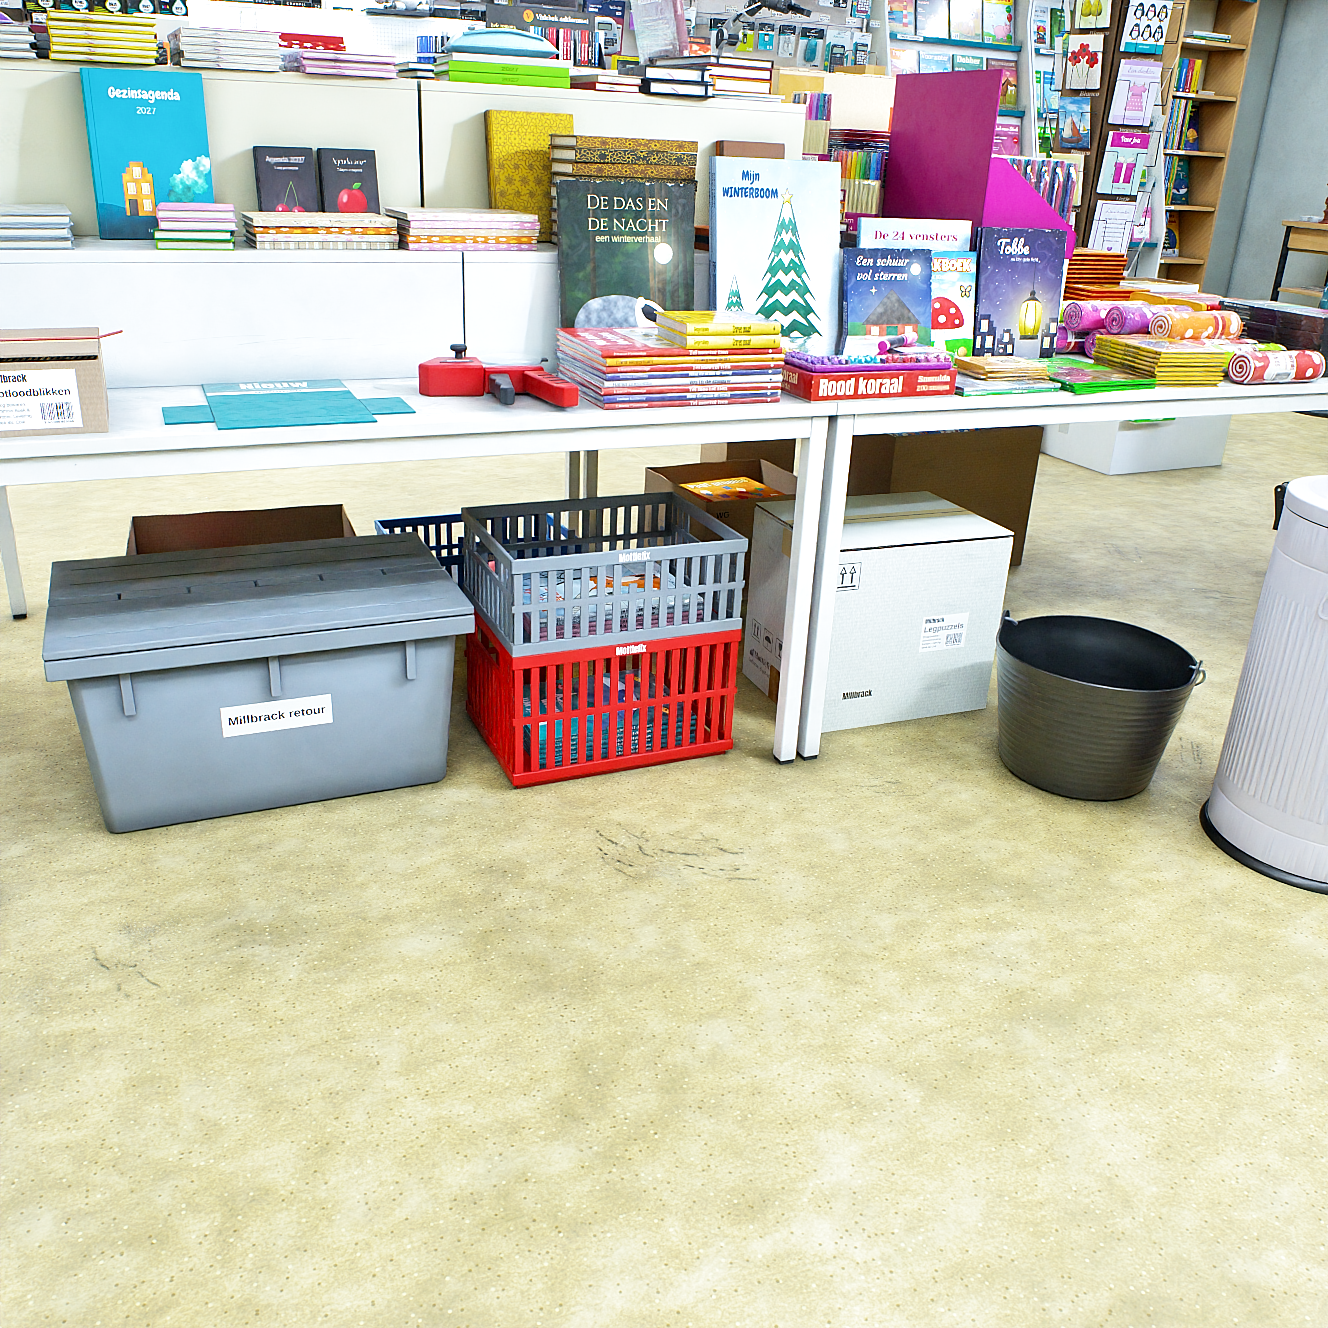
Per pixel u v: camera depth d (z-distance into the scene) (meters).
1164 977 1.567
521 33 2.007
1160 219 7.341
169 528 2.531
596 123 2.085
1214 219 7.688
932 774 2.061
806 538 1.908
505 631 1.870
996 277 2.163
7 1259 1.098
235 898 1.639
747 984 1.520
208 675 1.717
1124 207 4.411
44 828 1.778
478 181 2.043
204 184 1.821
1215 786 1.919
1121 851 1.854
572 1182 1.216
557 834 1.830
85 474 1.445
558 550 2.135
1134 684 2.137
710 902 1.683
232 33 1.810
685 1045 1.411
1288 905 1.734
